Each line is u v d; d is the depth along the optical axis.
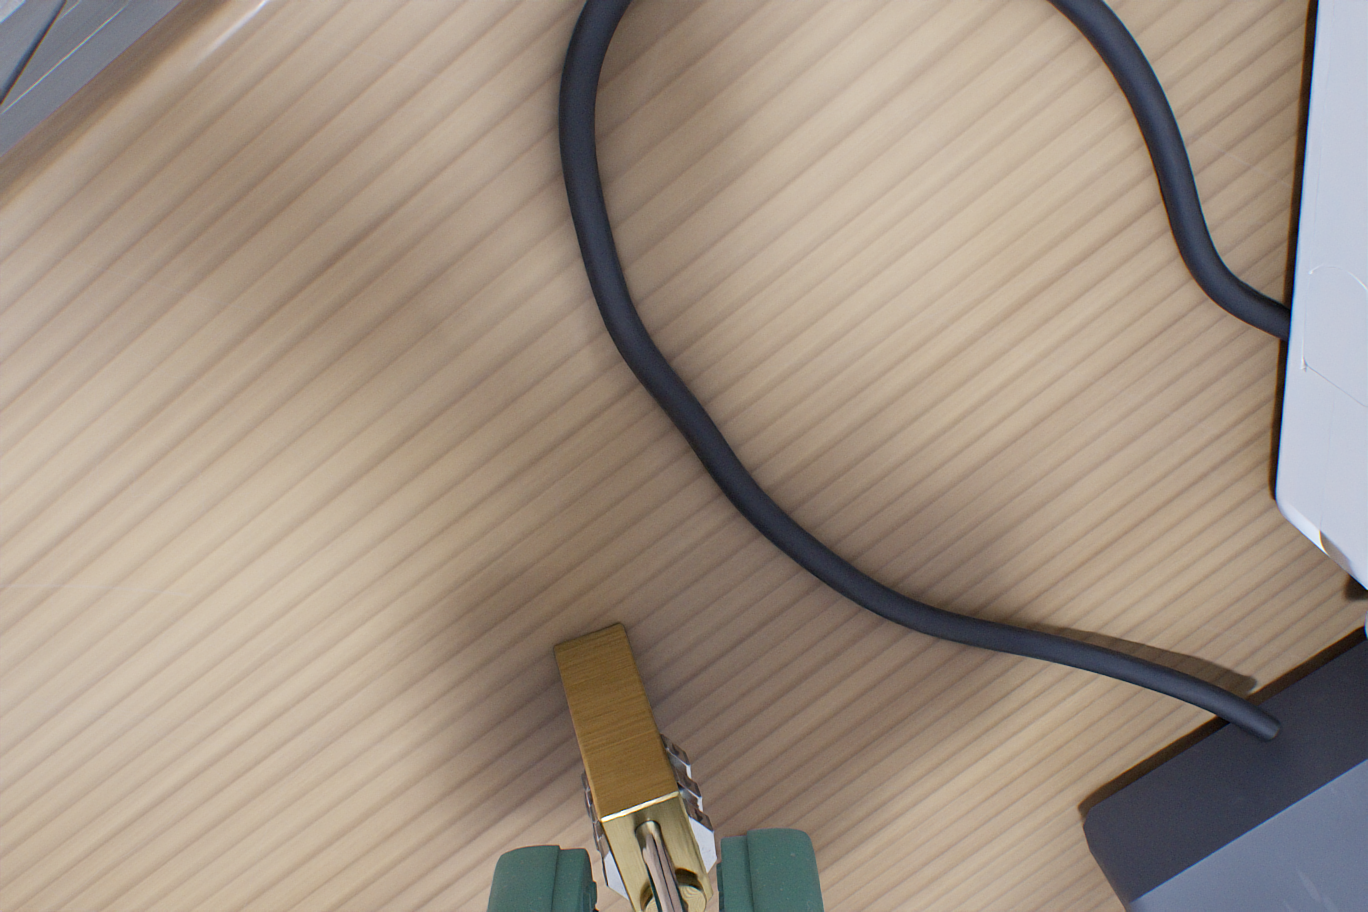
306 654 0.206
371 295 0.184
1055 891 0.265
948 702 0.238
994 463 0.218
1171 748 0.255
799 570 0.219
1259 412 0.225
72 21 0.539
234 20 0.165
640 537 0.209
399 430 0.193
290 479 0.193
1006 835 0.255
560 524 0.205
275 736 0.211
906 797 0.246
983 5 0.185
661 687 0.223
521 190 0.182
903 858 0.252
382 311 0.185
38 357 0.178
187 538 0.193
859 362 0.205
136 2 0.443
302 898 0.226
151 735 0.206
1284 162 0.206
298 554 0.198
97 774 0.207
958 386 0.210
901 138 0.190
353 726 0.213
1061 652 0.231
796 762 0.236
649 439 0.202
